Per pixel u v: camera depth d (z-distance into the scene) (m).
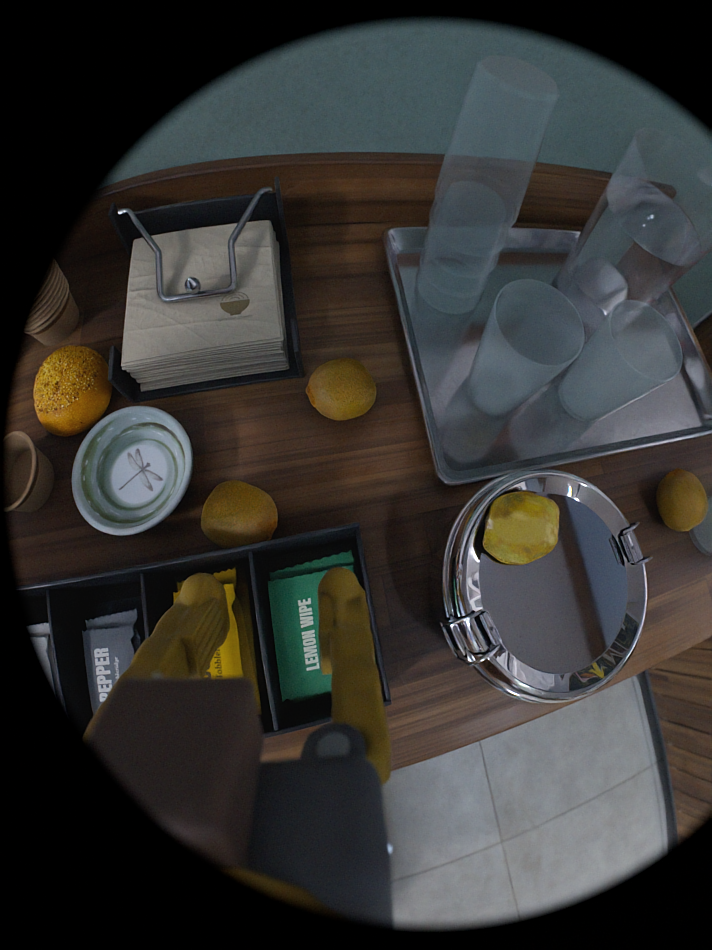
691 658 1.000
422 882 0.952
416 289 0.379
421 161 0.340
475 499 0.251
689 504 0.327
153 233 0.301
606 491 0.359
